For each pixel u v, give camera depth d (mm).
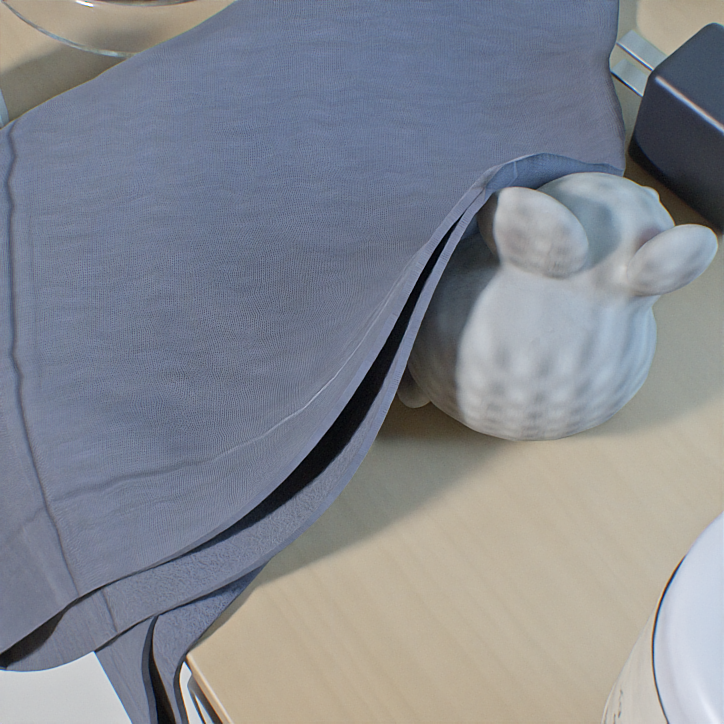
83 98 447
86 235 434
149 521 397
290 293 433
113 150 440
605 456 418
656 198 401
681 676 255
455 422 423
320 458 394
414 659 394
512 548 407
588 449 419
